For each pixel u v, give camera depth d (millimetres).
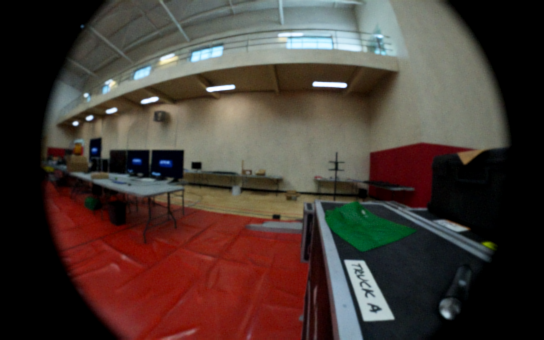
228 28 6723
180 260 1371
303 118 6051
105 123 8149
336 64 4159
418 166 2935
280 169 6136
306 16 6125
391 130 4199
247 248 1830
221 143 6536
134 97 6119
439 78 2775
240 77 5263
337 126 5849
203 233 2113
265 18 6434
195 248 1669
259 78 5332
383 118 4655
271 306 941
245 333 683
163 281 1004
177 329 604
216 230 2278
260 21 6467
